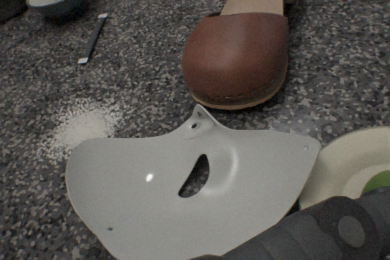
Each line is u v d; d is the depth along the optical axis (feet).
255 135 0.893
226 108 1.048
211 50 0.995
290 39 1.265
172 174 0.972
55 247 0.913
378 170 0.829
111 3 1.809
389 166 0.829
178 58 1.348
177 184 0.938
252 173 0.877
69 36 1.674
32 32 1.797
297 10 1.377
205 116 1.061
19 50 1.698
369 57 1.111
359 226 0.260
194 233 0.800
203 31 1.054
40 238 0.943
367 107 0.981
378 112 0.961
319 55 1.172
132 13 1.681
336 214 0.259
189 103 1.163
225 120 1.074
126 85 1.310
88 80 1.390
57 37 1.696
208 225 0.823
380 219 0.277
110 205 0.884
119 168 0.986
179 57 1.350
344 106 1.002
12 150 1.213
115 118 1.195
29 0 1.763
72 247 0.901
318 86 1.078
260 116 1.051
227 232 0.795
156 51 1.415
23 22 1.906
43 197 1.037
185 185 0.948
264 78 0.997
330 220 0.255
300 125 0.994
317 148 0.747
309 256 0.233
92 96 1.313
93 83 1.368
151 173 0.991
